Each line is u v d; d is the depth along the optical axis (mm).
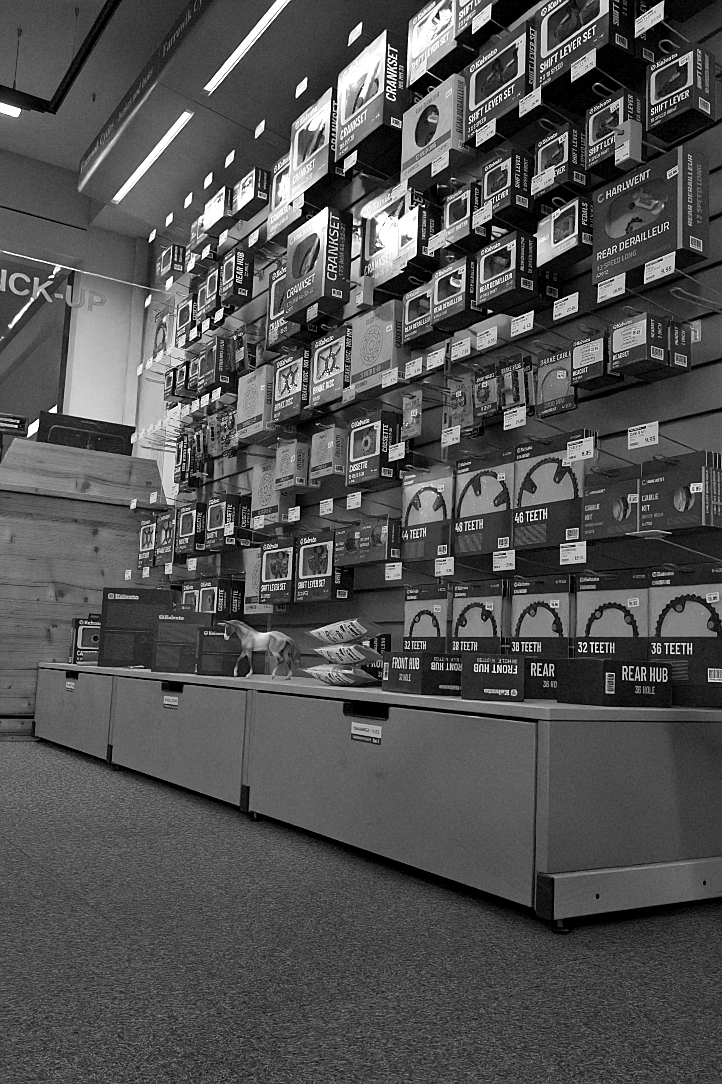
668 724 1554
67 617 4025
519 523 2116
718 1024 1048
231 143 3639
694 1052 966
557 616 1994
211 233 3794
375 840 1760
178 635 2886
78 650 3884
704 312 1925
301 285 3022
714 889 1555
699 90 1788
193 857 1797
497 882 1472
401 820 1699
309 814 1970
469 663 1638
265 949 1247
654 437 1695
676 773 1554
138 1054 902
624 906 1445
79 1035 941
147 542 4087
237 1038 951
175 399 4004
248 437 3292
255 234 3277
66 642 4014
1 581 3896
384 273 2777
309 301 2964
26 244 4842
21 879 1566
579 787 1439
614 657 1856
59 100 3893
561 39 2102
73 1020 978
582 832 1434
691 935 1406
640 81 2084
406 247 2513
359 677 2134
